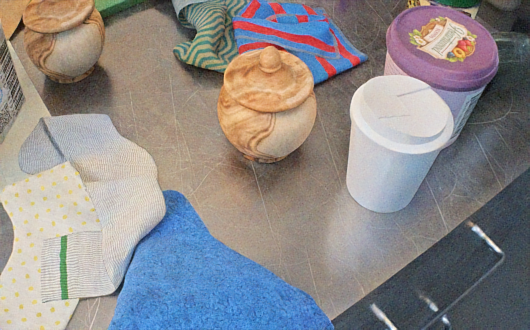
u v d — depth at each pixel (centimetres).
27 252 47.5
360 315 51.8
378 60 66.7
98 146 55.5
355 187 51.9
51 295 44.8
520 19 74.1
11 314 43.3
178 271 44.7
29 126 57.3
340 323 48.1
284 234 50.6
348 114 60.6
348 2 74.3
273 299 44.3
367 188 50.3
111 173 53.3
